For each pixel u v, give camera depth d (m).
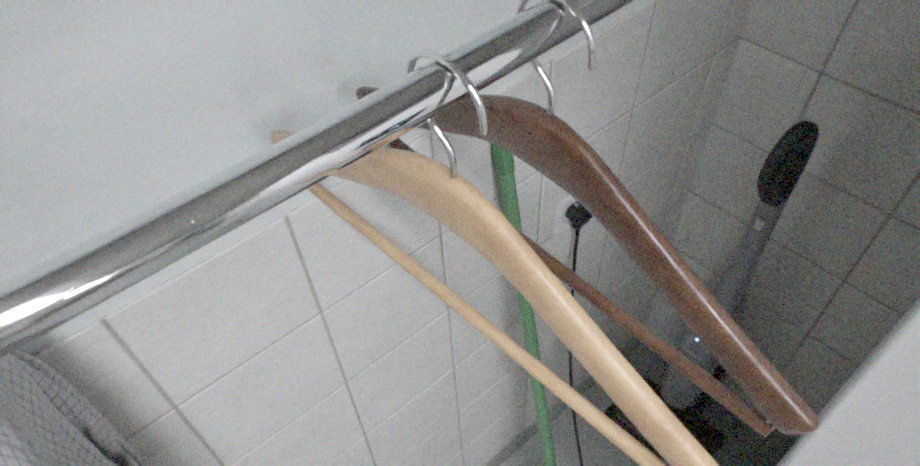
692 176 1.544
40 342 0.672
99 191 0.615
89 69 0.547
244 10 0.601
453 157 0.396
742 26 1.248
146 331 0.745
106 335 0.713
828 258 1.411
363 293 0.969
